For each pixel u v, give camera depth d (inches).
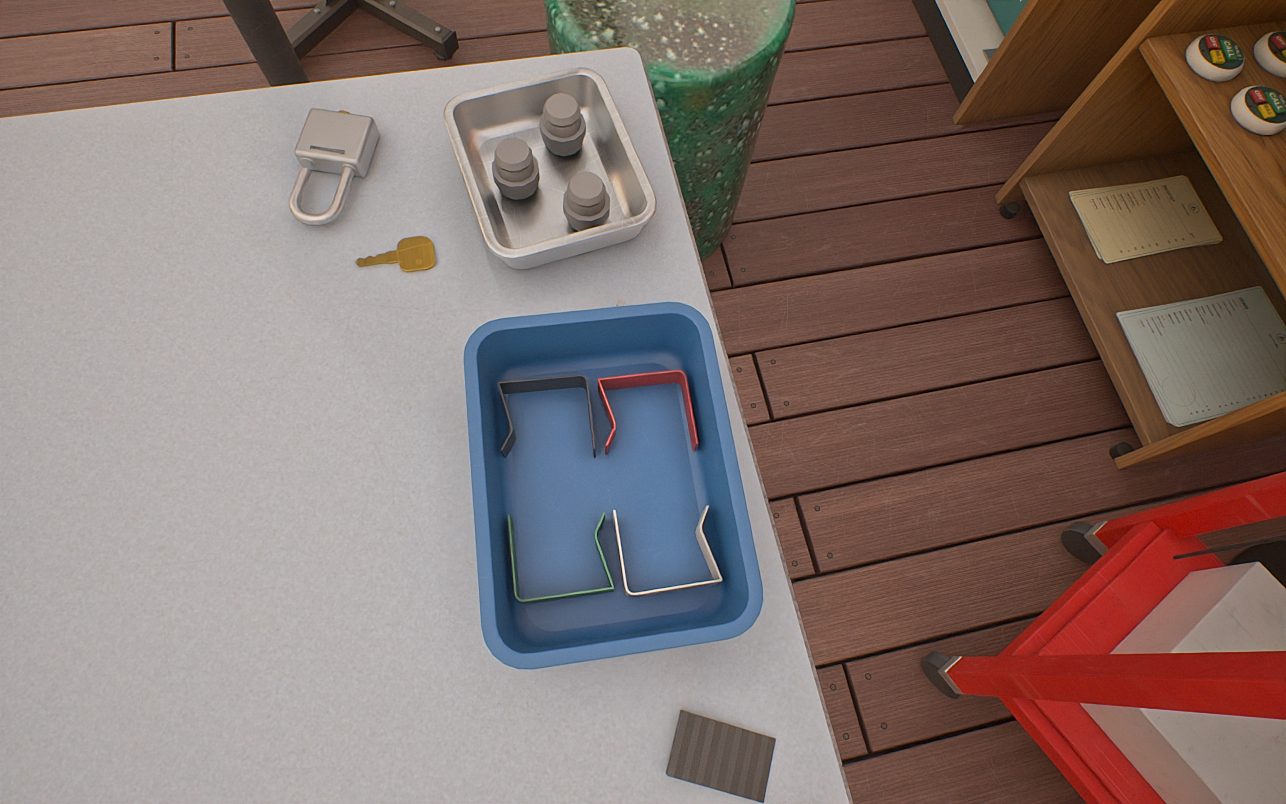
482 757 12.92
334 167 16.74
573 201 15.71
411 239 16.47
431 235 16.63
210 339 15.38
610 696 13.41
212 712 12.89
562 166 17.35
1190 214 49.55
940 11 57.26
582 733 13.16
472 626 13.69
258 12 28.04
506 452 14.51
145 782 12.45
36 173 16.53
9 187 16.36
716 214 45.25
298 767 12.68
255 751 12.72
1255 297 47.41
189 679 13.06
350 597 13.73
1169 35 38.95
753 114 38.16
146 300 15.60
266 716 12.93
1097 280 47.30
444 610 13.76
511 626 13.22
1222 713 22.20
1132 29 50.25
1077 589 35.92
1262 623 31.14
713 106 35.04
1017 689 32.58
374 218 16.69
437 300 16.06
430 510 14.41
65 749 12.54
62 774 12.41
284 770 12.65
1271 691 20.03
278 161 17.07
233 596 13.60
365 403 15.11
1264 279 48.20
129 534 13.87
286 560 13.89
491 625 12.03
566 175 17.27
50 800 12.27
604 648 12.02
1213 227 49.28
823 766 13.23
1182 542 36.38
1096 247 48.11
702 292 16.57
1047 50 50.39
